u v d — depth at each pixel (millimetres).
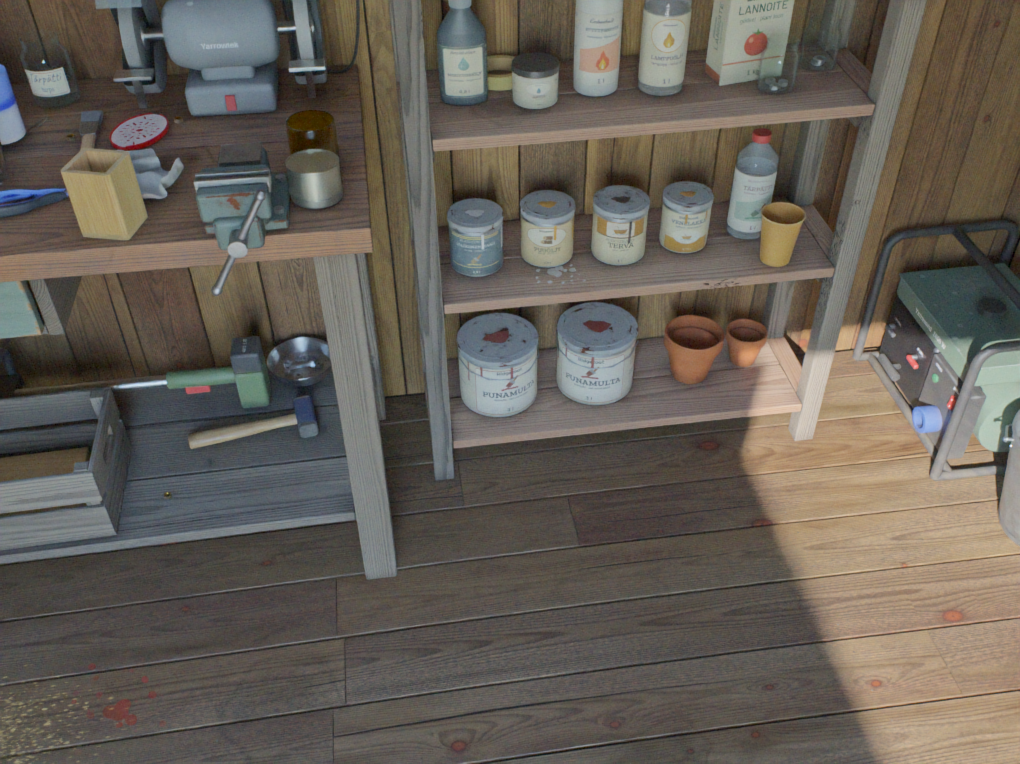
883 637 2060
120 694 1969
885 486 2373
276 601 2129
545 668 2003
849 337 2711
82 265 1533
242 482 2108
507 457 2445
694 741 1888
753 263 2170
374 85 2062
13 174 1687
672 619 2090
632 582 2161
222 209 1445
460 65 1872
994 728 1912
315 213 1596
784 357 2538
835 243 2146
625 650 2034
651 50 1897
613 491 2359
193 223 1573
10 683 1993
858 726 1913
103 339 2357
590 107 1920
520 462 2432
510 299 2077
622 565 2195
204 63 1796
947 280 2472
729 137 2263
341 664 2013
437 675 1993
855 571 2187
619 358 2324
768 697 1957
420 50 1713
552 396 2429
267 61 1826
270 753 1874
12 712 1944
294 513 2042
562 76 2023
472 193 2253
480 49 1865
